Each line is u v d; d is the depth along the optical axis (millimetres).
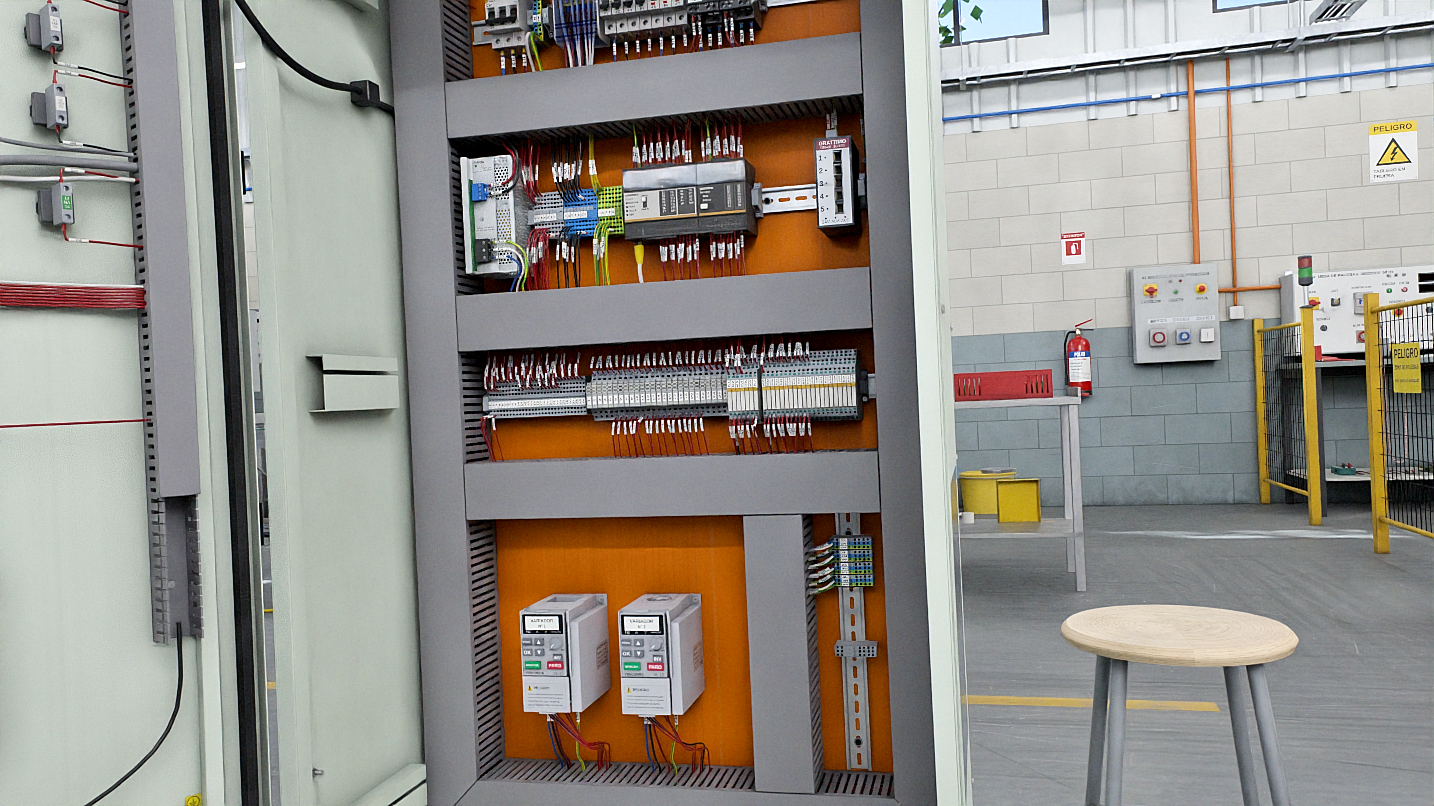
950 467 1236
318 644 1396
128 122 1203
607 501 1546
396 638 1579
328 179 1461
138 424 1208
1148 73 7246
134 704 1199
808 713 1483
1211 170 7166
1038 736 2668
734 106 1491
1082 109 7347
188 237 1236
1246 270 7127
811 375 1490
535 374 1678
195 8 1265
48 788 1140
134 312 1208
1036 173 7423
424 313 1608
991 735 2689
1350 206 6980
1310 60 7020
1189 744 2573
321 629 1404
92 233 1181
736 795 1509
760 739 1499
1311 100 7022
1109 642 1532
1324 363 6350
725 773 1616
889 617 1454
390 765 1551
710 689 1621
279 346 1309
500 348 1580
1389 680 3040
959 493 7585
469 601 1601
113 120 1199
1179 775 2379
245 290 1280
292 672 1309
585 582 1665
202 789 1244
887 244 1445
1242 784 1698
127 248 1205
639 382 1574
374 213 1569
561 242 1664
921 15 1119
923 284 1124
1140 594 4341
